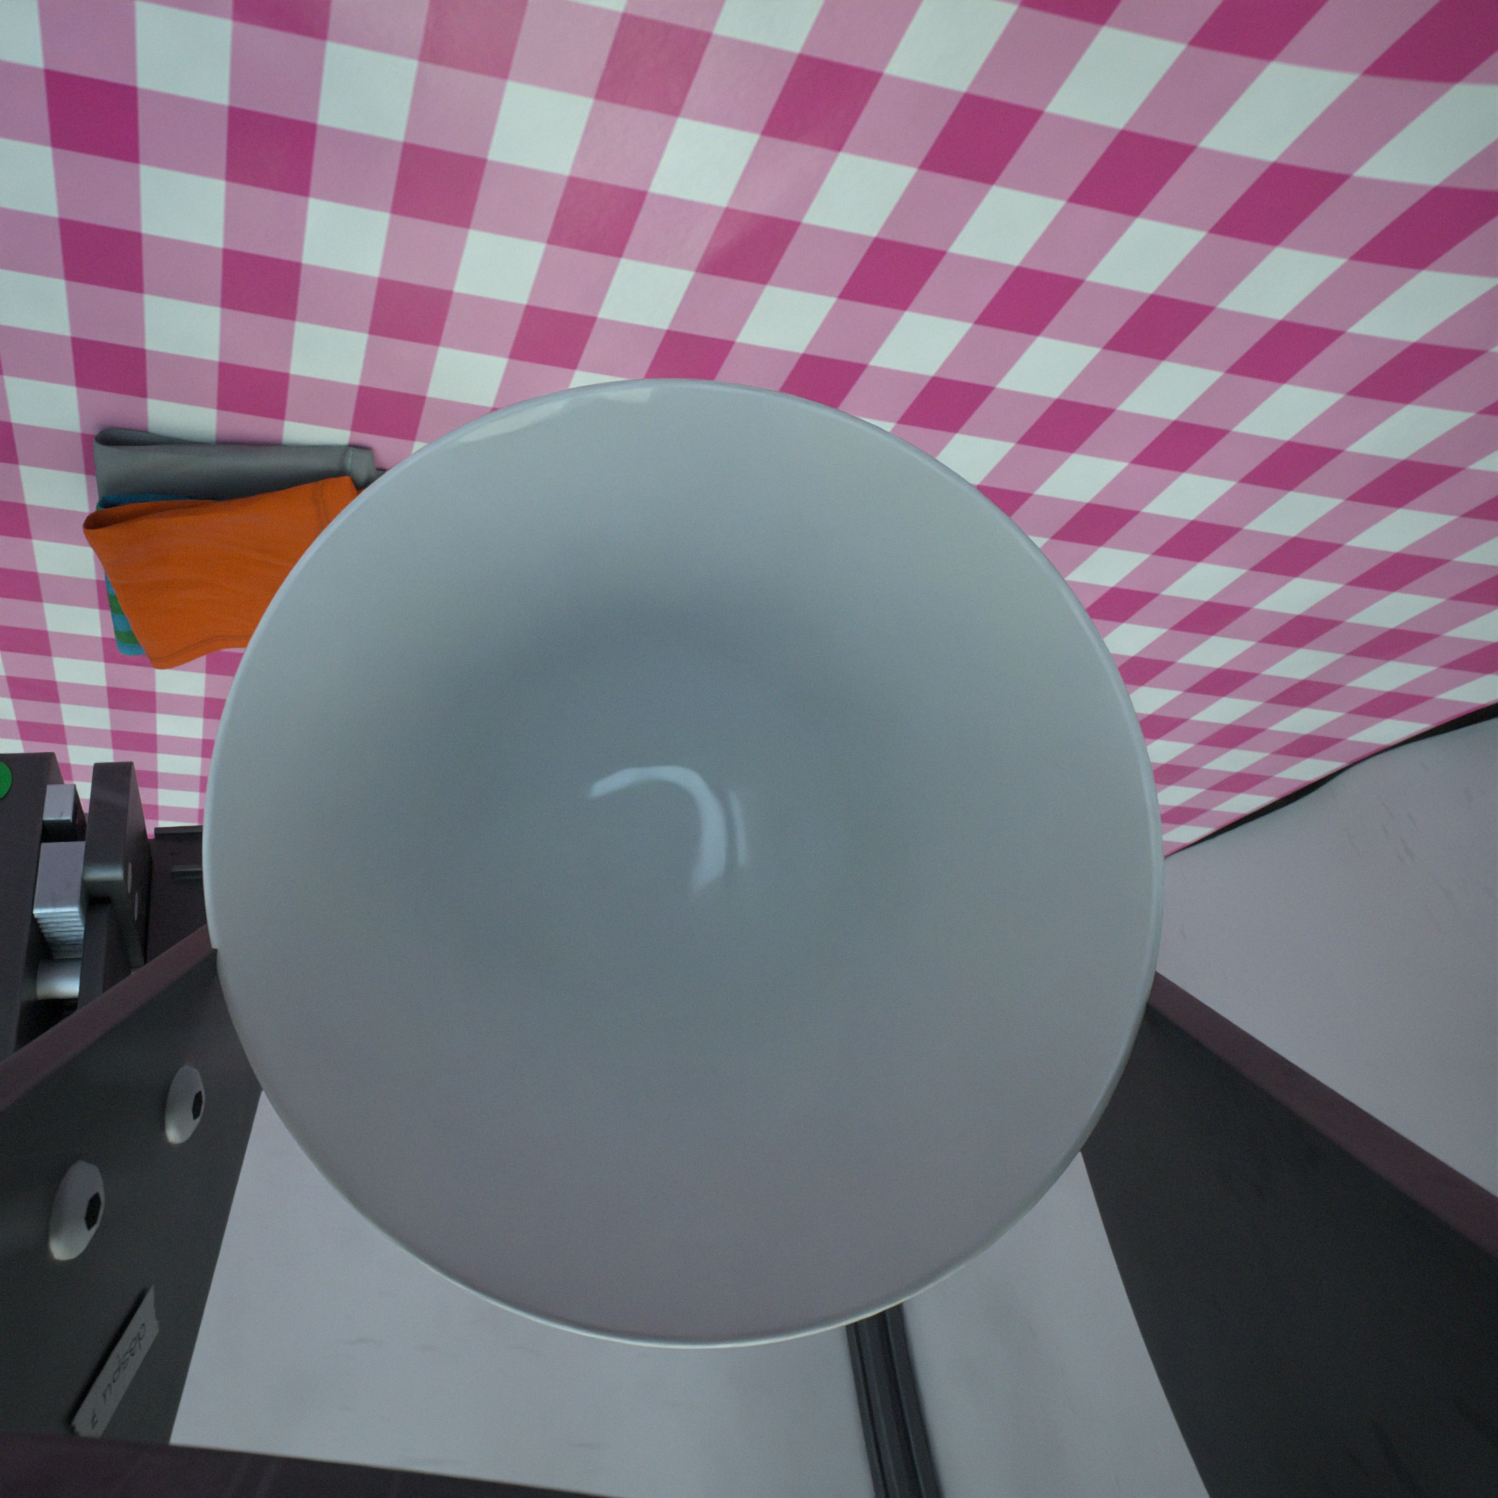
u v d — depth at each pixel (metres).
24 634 0.442
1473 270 0.293
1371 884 0.520
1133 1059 0.091
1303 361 0.318
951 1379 0.754
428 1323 0.761
